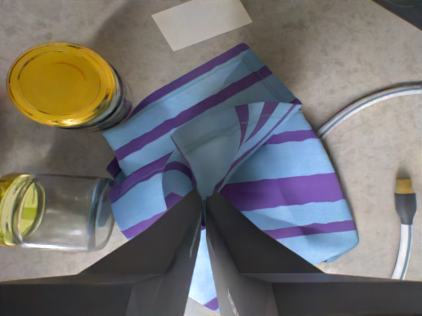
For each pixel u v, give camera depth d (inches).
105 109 7.77
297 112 9.91
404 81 10.41
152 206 9.84
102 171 10.08
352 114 10.13
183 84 10.05
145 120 9.65
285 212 9.87
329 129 10.04
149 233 3.44
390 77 10.38
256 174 10.01
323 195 9.85
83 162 10.04
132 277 2.39
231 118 4.99
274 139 10.00
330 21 10.24
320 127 10.33
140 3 9.97
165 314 2.91
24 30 9.84
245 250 3.14
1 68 9.85
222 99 10.11
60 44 7.61
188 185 5.93
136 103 10.06
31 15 9.84
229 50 10.09
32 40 9.86
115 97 7.92
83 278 2.32
